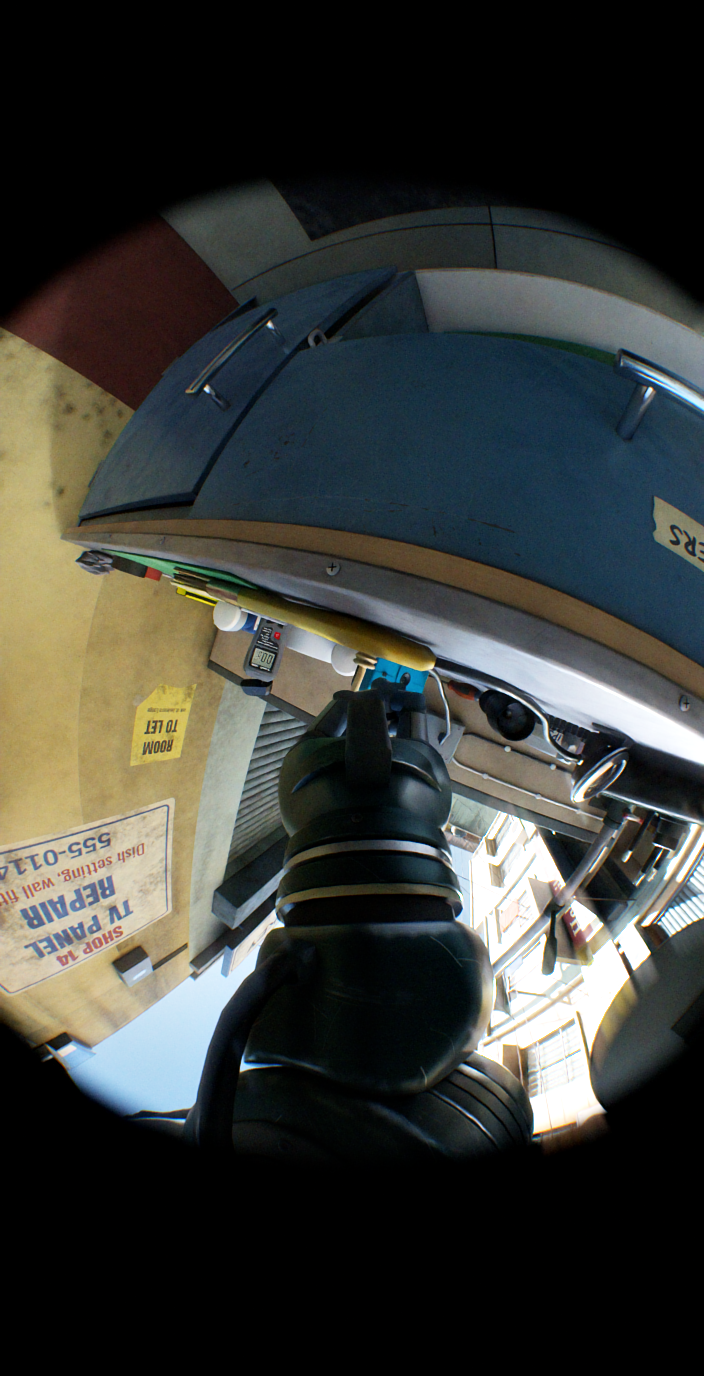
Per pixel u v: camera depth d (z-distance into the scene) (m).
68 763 0.432
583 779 0.143
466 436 0.076
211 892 1.216
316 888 0.054
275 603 0.144
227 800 1.161
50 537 0.281
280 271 0.180
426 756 0.110
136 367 0.229
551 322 0.116
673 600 0.051
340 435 0.093
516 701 0.206
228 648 0.798
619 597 0.059
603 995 0.899
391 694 0.168
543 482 0.067
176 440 0.161
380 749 0.079
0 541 0.185
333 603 0.112
